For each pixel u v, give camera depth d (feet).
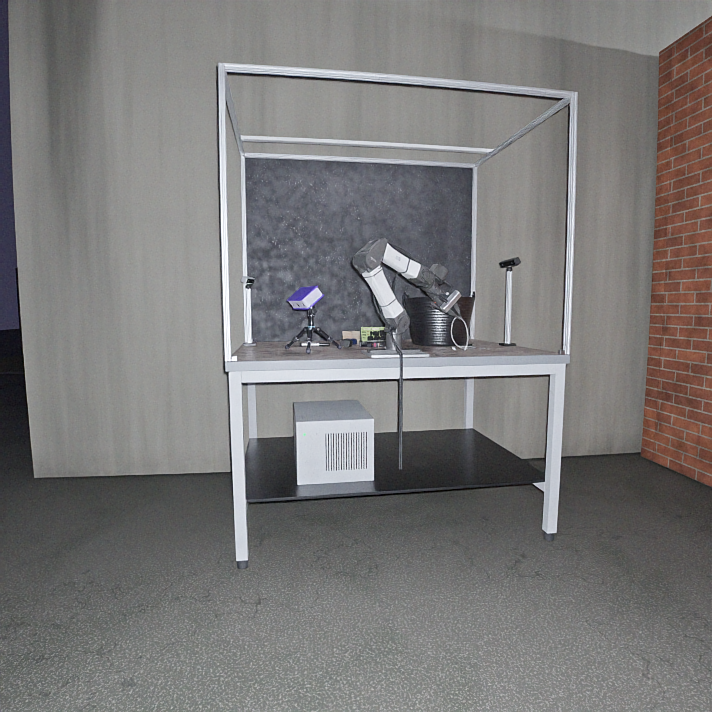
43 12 7.564
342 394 8.906
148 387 8.458
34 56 7.626
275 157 7.958
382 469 6.680
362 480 6.227
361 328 7.954
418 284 6.163
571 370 9.425
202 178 8.186
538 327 9.239
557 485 6.122
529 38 8.607
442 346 7.186
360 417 6.251
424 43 8.390
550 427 6.086
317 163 8.152
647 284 9.431
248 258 8.140
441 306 5.990
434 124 8.571
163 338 8.399
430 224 8.584
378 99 8.402
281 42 8.094
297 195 8.165
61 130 7.813
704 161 7.788
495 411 9.318
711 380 7.792
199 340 8.480
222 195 5.051
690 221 8.149
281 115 8.231
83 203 7.988
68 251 8.042
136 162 8.022
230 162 8.214
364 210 8.379
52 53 7.657
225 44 7.986
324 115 8.320
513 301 9.119
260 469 6.683
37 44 7.610
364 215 8.389
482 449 7.591
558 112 8.827
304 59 8.173
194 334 8.458
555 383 5.961
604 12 8.724
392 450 7.570
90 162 7.929
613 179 9.104
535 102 8.752
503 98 8.672
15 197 7.837
